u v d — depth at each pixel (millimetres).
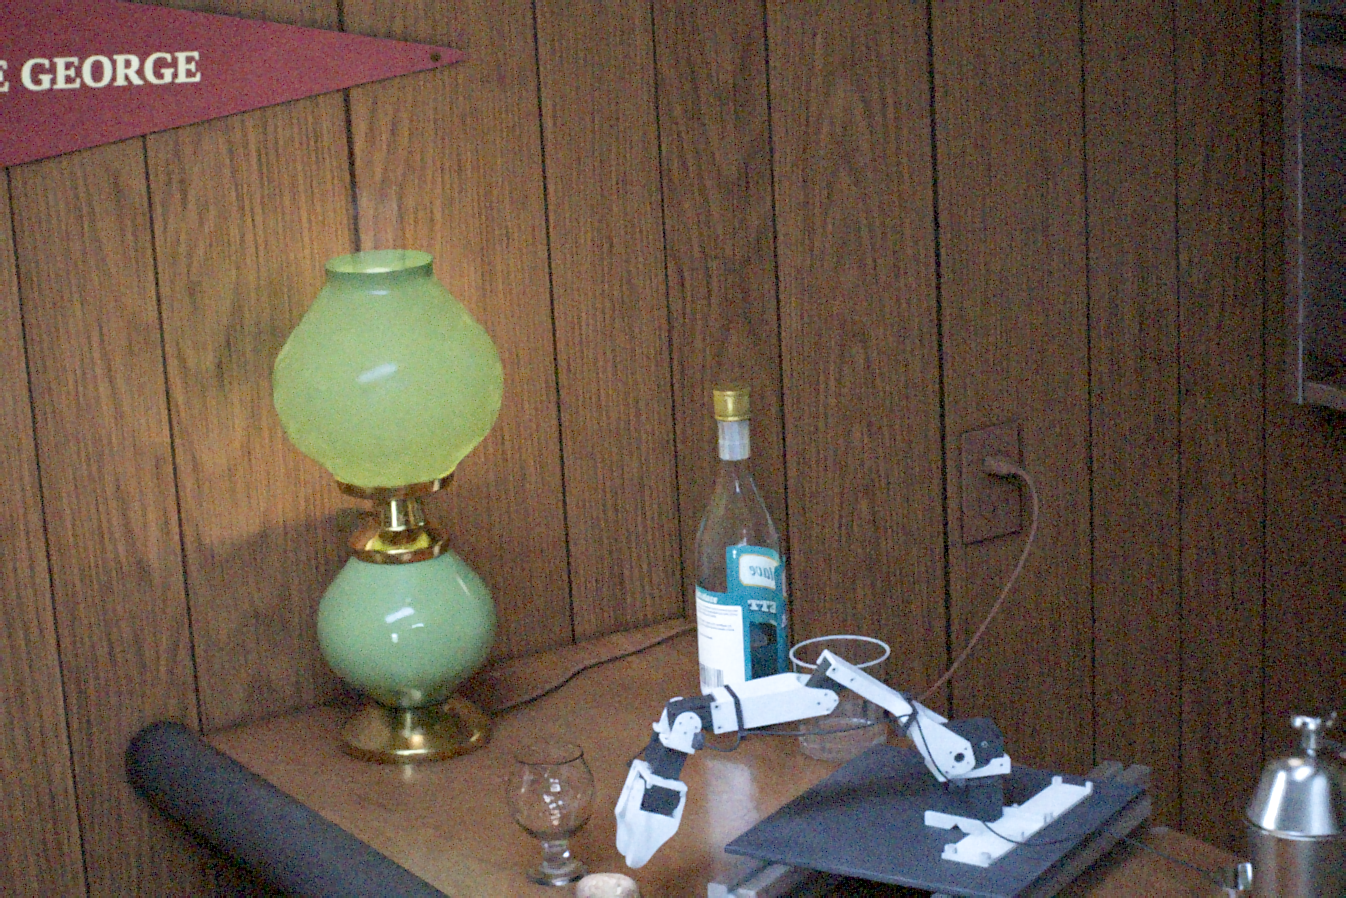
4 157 2477
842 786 2376
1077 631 3210
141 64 2525
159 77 2536
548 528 2834
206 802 2520
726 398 2573
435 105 2684
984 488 3096
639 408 2861
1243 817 1999
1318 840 1958
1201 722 3336
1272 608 3360
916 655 3099
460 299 2737
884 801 2342
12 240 2499
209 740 2672
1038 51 3029
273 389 2547
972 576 3118
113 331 2564
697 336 2880
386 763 2598
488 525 2799
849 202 2943
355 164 2654
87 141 2513
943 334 3036
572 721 2677
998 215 3043
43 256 2517
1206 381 3238
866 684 2244
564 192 2772
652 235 2831
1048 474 3145
